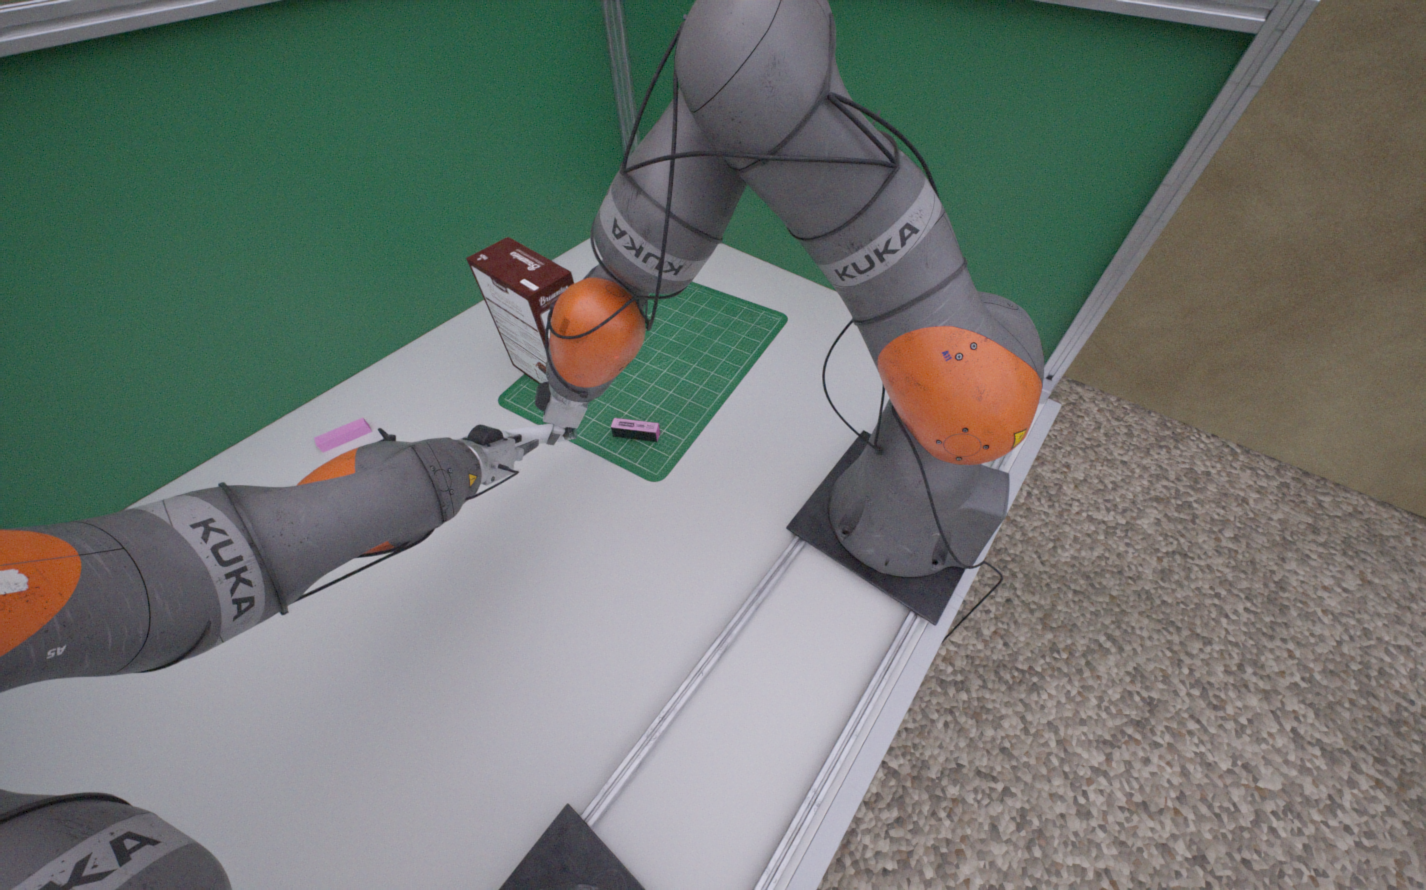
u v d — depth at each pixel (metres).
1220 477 1.901
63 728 0.762
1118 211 0.917
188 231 0.884
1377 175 1.380
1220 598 1.620
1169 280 1.796
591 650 0.827
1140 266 1.820
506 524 0.969
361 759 0.736
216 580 0.427
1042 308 1.100
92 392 0.885
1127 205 0.903
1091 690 1.458
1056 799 1.303
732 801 0.703
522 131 1.259
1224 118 0.748
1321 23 1.281
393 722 0.765
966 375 0.547
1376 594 1.625
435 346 1.279
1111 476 1.907
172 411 0.982
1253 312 1.716
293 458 1.067
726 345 1.272
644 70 1.349
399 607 0.872
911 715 1.422
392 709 0.776
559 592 0.887
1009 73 0.892
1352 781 1.322
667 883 0.651
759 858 0.666
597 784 0.716
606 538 0.950
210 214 0.895
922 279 0.528
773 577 0.880
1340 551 1.717
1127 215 0.912
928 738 1.387
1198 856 1.232
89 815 0.293
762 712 0.770
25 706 0.781
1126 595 1.628
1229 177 1.548
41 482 0.888
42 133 0.723
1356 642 1.535
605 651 0.826
